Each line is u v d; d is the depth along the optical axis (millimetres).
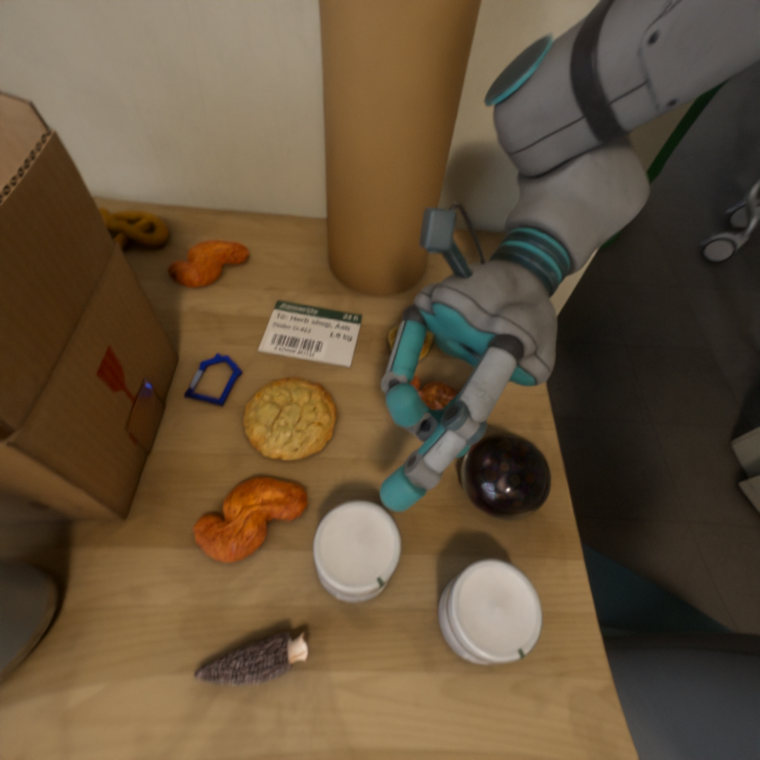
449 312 322
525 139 337
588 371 1633
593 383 1606
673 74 268
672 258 2015
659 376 1649
